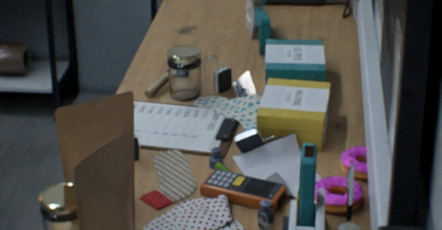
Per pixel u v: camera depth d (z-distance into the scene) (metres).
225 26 2.670
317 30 2.638
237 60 2.435
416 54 1.245
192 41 2.563
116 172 1.516
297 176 1.872
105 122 1.658
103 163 1.486
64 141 1.633
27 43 4.269
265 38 2.444
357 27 2.660
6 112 4.287
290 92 2.061
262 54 2.463
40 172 3.765
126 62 4.401
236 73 2.357
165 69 2.383
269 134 1.976
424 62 1.248
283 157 1.946
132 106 1.682
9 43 4.233
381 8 1.925
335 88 2.269
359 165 1.843
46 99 4.416
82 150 1.647
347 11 2.787
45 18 4.355
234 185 1.781
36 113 4.275
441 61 1.288
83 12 4.319
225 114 2.121
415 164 1.314
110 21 4.322
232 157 1.949
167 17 2.744
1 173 3.757
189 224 1.694
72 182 1.670
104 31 4.347
